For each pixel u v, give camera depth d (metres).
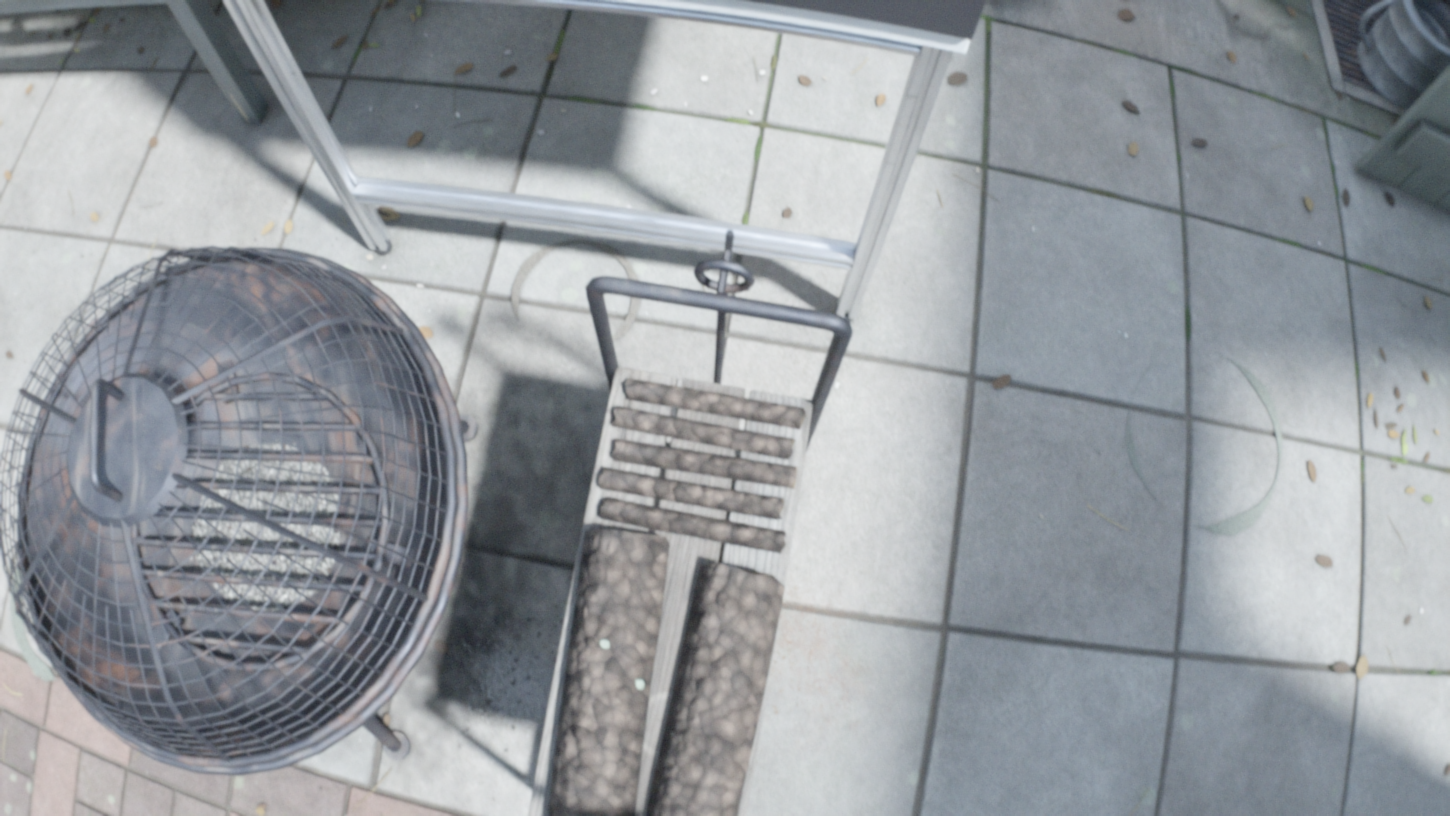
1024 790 1.346
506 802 1.327
